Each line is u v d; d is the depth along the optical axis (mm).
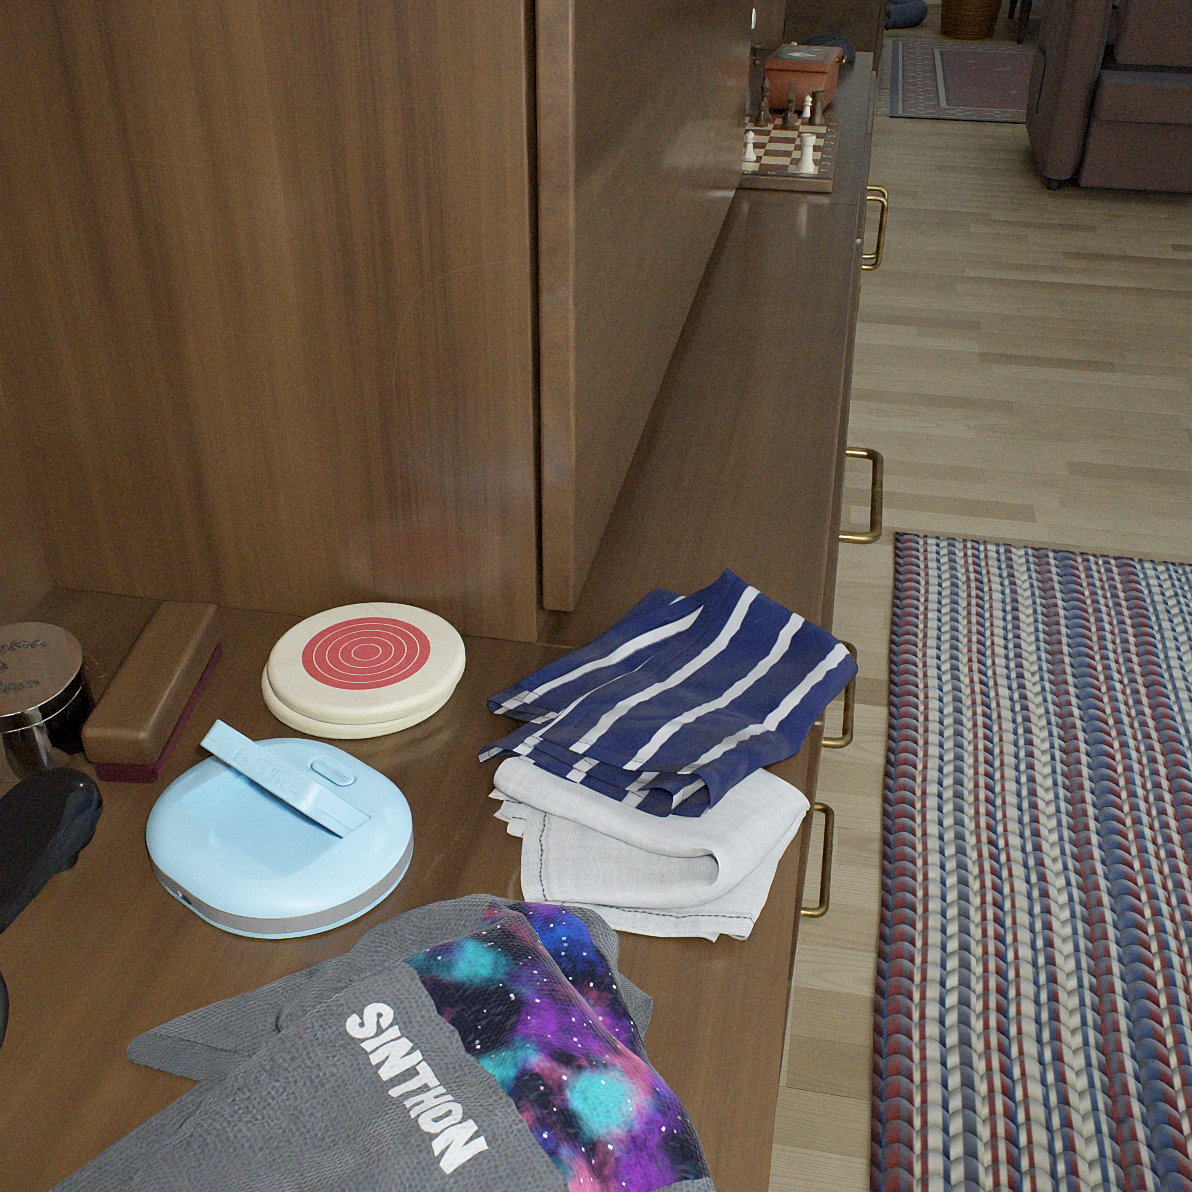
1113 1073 1399
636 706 644
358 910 551
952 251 3754
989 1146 1324
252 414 685
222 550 735
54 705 621
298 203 619
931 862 1665
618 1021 489
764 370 1056
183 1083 486
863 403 2862
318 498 705
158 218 637
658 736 617
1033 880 1639
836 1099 1374
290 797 545
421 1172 415
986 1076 1394
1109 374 3007
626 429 831
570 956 509
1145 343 3169
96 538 748
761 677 686
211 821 593
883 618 2145
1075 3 3983
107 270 657
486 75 572
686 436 952
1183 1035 1441
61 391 700
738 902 553
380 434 677
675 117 892
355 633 701
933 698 1956
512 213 602
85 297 668
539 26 561
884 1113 1355
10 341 690
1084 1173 1299
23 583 745
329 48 579
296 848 578
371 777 598
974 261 3680
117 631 735
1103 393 2916
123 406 698
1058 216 4050
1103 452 2667
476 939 491
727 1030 508
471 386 652
